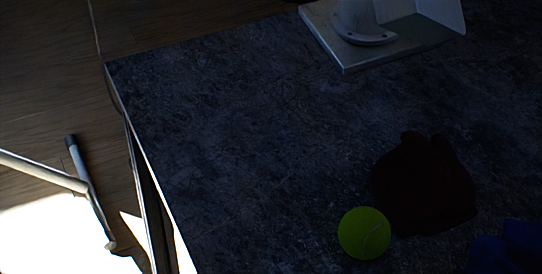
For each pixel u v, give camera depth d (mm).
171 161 1309
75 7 2992
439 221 1207
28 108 2656
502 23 1510
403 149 1221
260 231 1214
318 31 1483
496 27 1503
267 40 1498
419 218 1193
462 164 1290
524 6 1540
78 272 2235
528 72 1423
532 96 1384
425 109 1371
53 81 2736
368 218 1137
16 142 2558
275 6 2970
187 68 1453
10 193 2424
